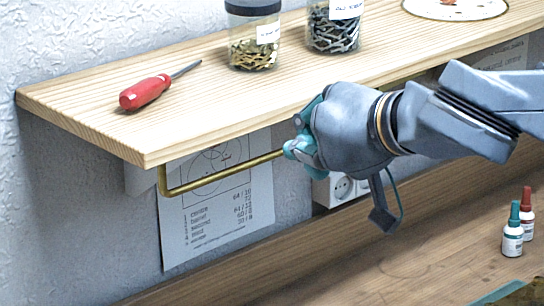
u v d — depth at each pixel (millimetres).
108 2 1544
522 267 1951
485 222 2090
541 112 1007
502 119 1007
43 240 1592
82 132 1397
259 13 1487
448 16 1721
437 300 1862
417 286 1900
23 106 1483
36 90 1482
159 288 1726
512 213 1956
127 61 1572
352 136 1107
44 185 1566
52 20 1497
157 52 1602
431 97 1035
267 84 1493
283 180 1865
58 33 1508
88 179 1610
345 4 1549
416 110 1063
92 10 1532
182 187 1397
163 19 1612
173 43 1636
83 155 1592
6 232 1549
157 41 1616
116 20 1561
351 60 1567
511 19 1709
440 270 1944
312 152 1149
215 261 1794
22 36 1475
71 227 1616
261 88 1482
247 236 1850
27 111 1513
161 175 1369
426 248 2009
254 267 1842
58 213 1595
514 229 1961
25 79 1497
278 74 1524
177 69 1544
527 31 1716
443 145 1048
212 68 1546
